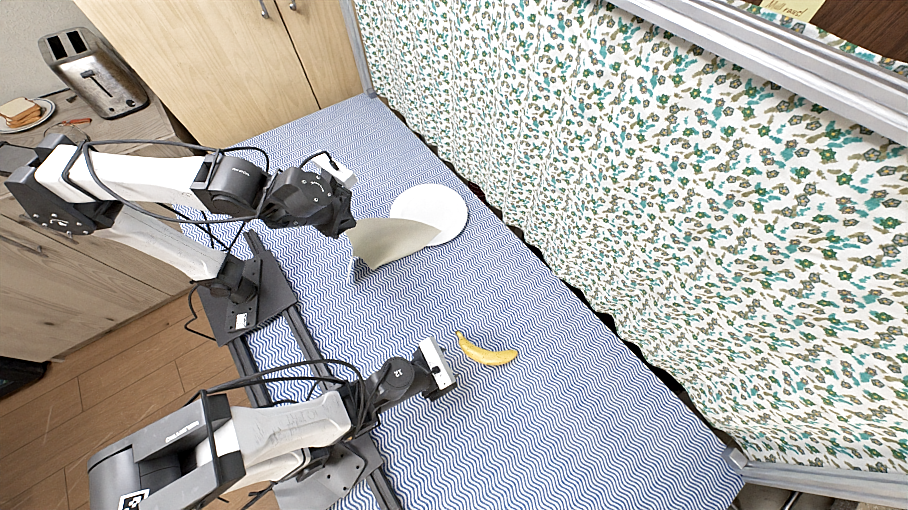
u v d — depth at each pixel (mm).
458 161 1028
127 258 1326
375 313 828
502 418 711
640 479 658
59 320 1338
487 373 758
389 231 850
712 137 422
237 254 911
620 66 466
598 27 453
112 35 875
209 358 1521
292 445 406
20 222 1039
